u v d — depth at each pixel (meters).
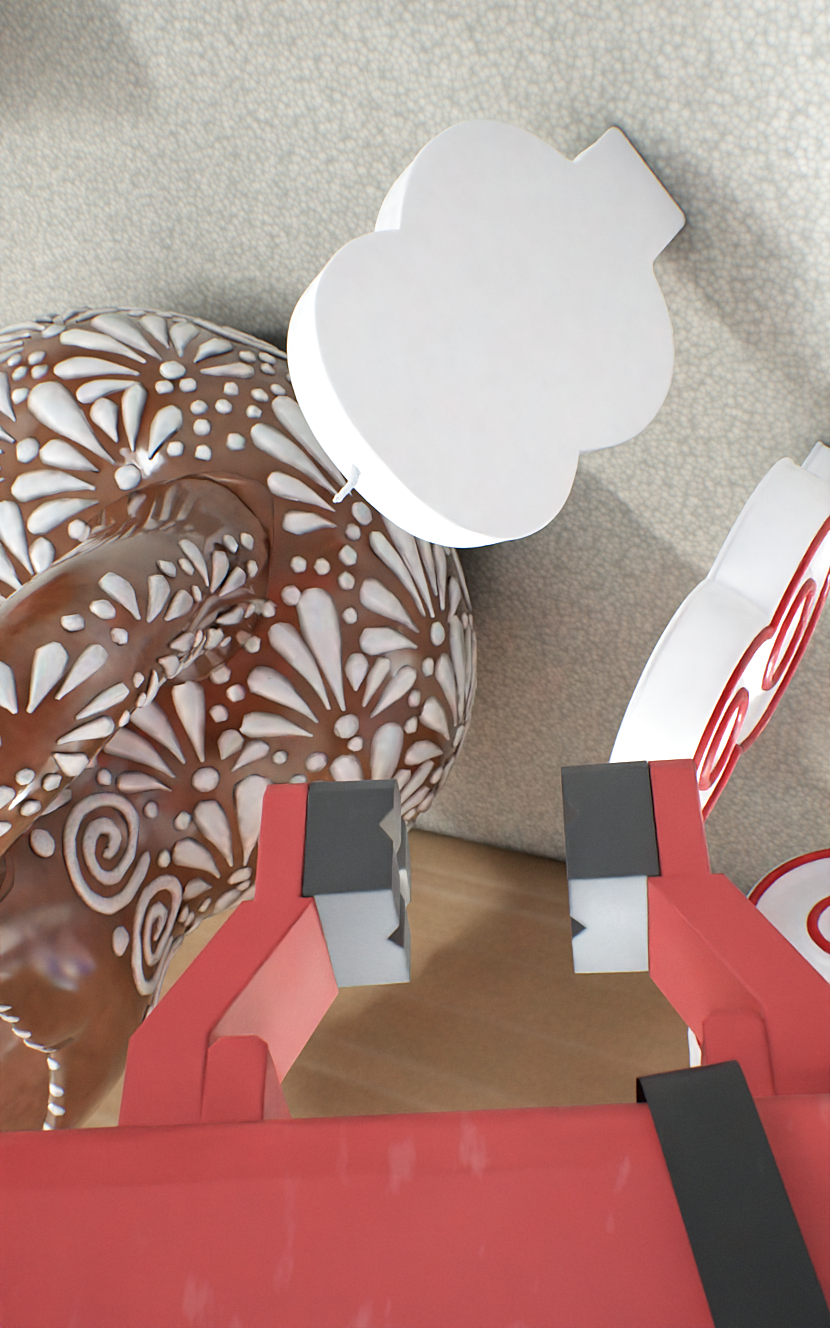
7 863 0.266
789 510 0.254
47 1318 0.141
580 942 0.184
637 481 0.317
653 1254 0.138
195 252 0.341
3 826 0.232
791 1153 0.143
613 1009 0.381
